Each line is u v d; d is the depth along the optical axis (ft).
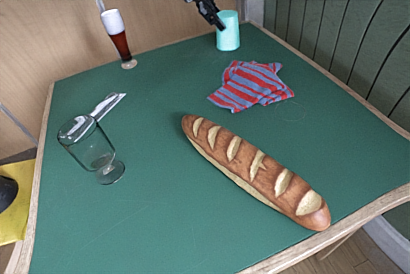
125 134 1.694
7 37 2.828
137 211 1.273
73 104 2.038
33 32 2.870
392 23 1.941
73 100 2.081
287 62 2.055
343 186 1.215
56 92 2.223
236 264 1.037
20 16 2.732
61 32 2.999
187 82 2.042
